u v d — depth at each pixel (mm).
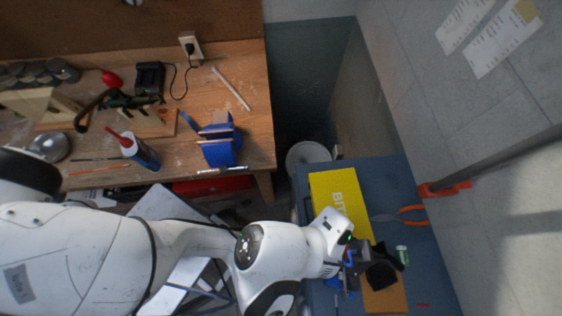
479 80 454
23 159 268
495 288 463
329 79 1386
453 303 566
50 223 215
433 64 574
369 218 641
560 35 323
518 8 371
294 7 957
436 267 599
